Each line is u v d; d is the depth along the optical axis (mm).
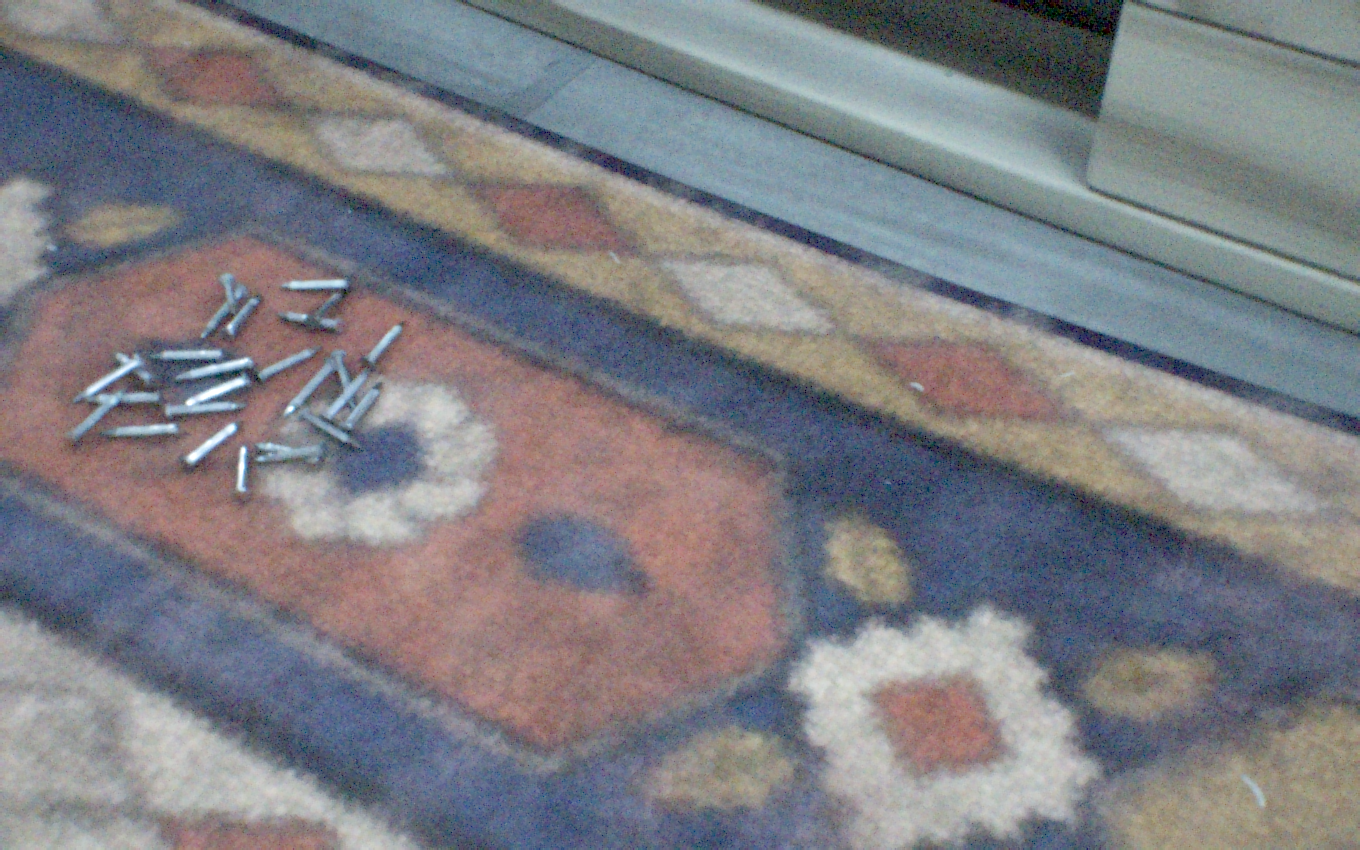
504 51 708
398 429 545
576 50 708
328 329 580
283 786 451
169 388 560
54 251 611
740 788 447
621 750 456
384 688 472
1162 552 503
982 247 612
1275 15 517
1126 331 578
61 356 572
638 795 446
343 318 584
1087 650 478
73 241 615
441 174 642
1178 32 539
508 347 572
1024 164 611
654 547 507
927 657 476
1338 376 560
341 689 472
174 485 529
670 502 520
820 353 567
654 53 682
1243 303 587
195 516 520
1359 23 504
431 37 717
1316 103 527
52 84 686
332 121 667
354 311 586
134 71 692
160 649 484
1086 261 605
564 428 544
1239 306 584
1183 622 484
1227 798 444
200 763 456
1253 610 487
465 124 665
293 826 442
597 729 461
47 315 587
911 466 529
